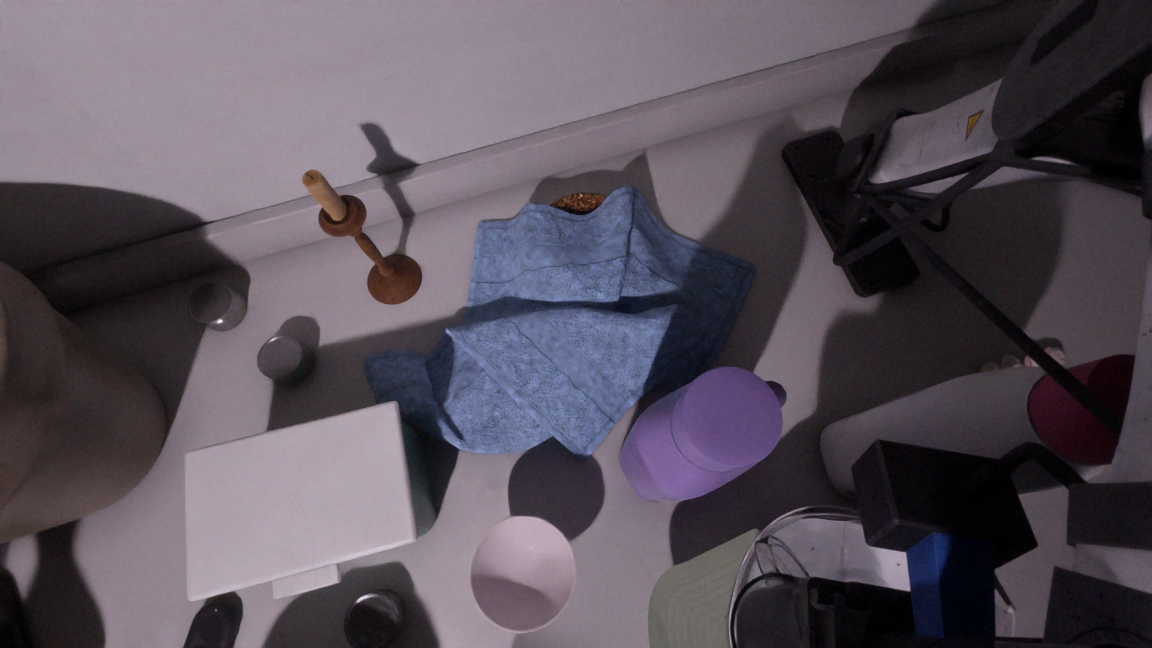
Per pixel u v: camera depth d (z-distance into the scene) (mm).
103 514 514
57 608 489
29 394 356
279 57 410
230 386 553
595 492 516
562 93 539
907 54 633
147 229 530
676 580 431
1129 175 249
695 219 608
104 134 422
